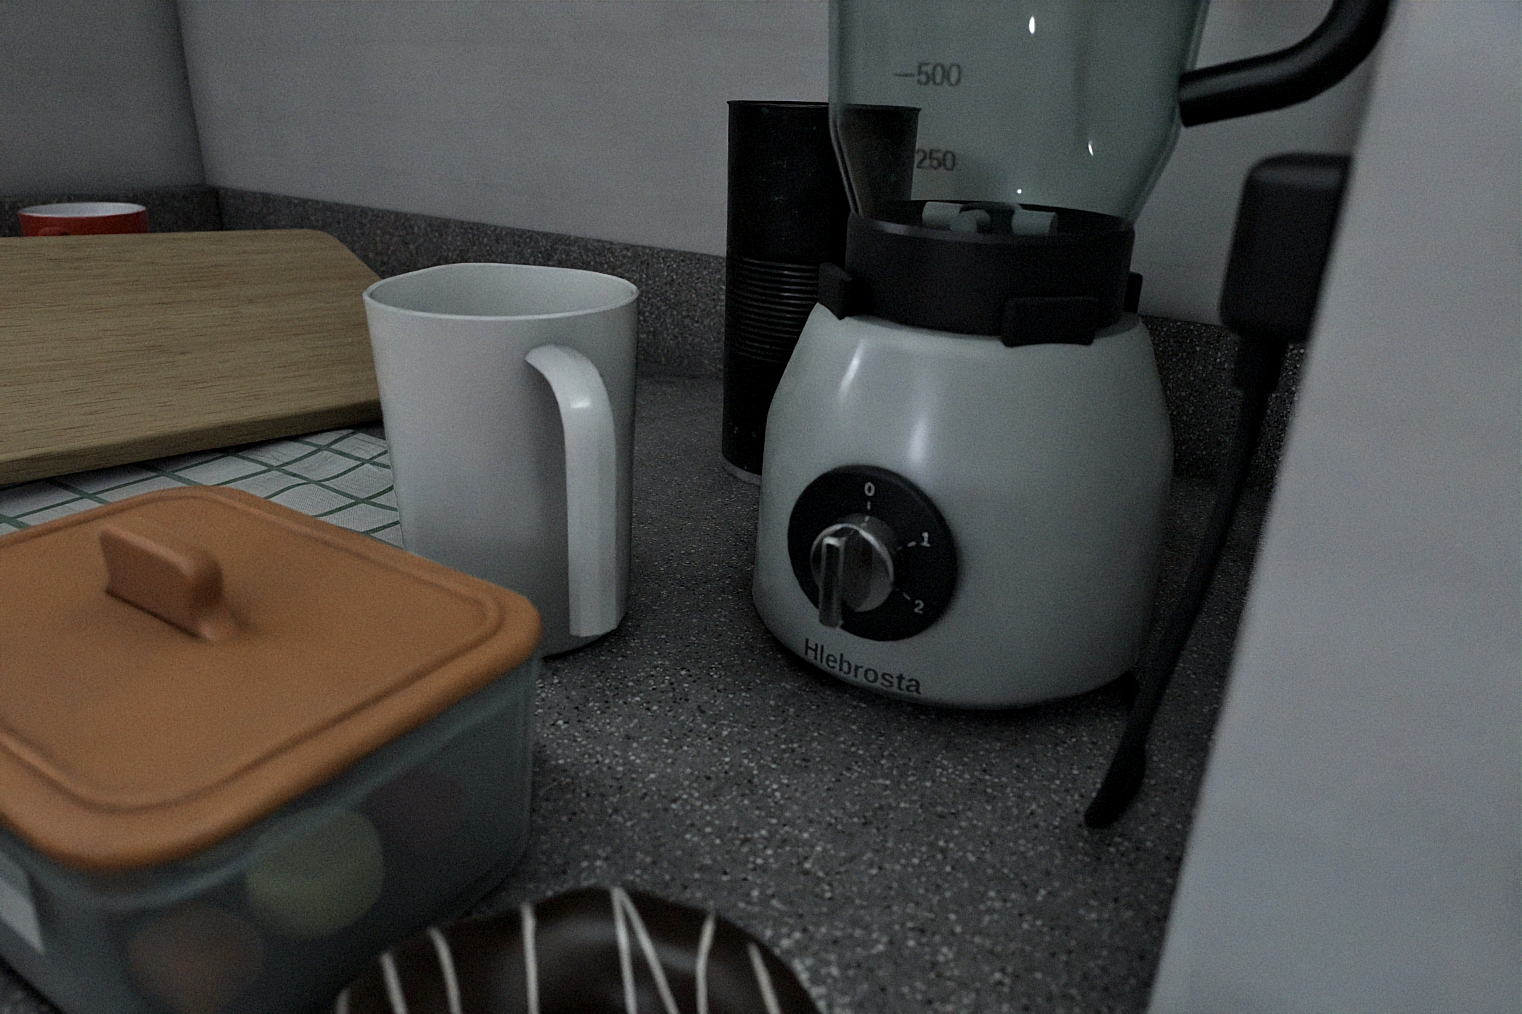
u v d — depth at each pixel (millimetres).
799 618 382
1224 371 592
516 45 796
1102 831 319
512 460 361
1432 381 145
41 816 196
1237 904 186
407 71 865
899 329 346
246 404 594
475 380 348
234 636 259
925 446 337
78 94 950
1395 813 166
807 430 365
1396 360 146
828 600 332
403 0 843
